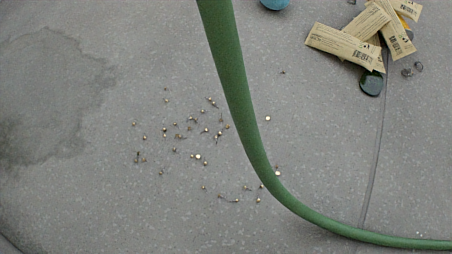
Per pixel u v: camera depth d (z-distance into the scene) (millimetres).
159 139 557
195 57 637
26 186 527
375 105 561
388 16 561
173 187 515
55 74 651
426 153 506
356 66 605
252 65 618
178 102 589
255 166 327
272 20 675
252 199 498
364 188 489
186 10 708
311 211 432
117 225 488
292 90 586
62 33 717
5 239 467
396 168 499
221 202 499
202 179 518
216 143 546
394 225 453
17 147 569
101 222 491
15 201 512
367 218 465
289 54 627
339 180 500
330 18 673
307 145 534
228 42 181
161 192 512
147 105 591
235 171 521
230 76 207
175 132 561
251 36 655
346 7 692
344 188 493
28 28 753
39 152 560
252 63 621
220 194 502
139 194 512
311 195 493
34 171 541
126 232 482
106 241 476
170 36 670
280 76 602
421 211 456
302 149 531
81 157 550
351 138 533
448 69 594
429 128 529
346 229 439
